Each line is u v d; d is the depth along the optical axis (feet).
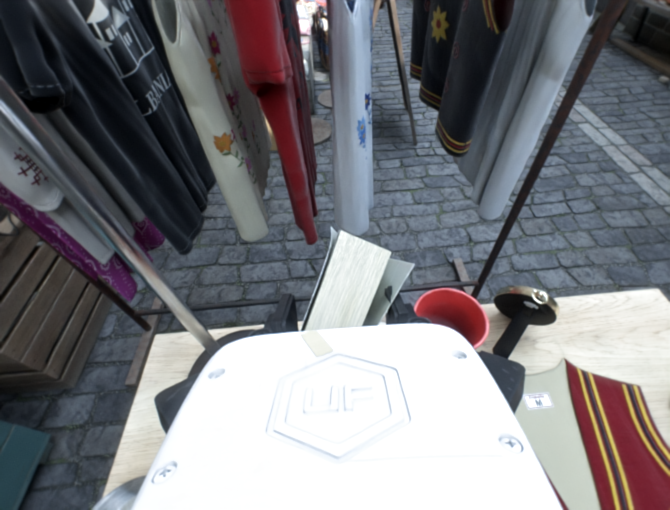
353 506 0.208
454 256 5.313
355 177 1.968
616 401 1.587
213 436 0.273
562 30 1.514
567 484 1.392
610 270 5.046
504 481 0.224
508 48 1.933
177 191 2.350
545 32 1.640
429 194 6.309
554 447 1.480
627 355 1.745
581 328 1.851
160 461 0.260
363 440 0.255
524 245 5.421
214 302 4.883
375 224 5.834
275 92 1.598
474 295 4.512
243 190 2.044
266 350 0.388
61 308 4.013
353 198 2.105
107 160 1.779
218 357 0.386
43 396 4.067
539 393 1.628
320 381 0.331
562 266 5.152
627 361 1.724
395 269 0.717
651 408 1.576
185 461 0.254
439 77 2.203
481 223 5.794
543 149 2.758
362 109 1.673
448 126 1.962
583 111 8.160
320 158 7.190
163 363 1.792
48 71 1.313
